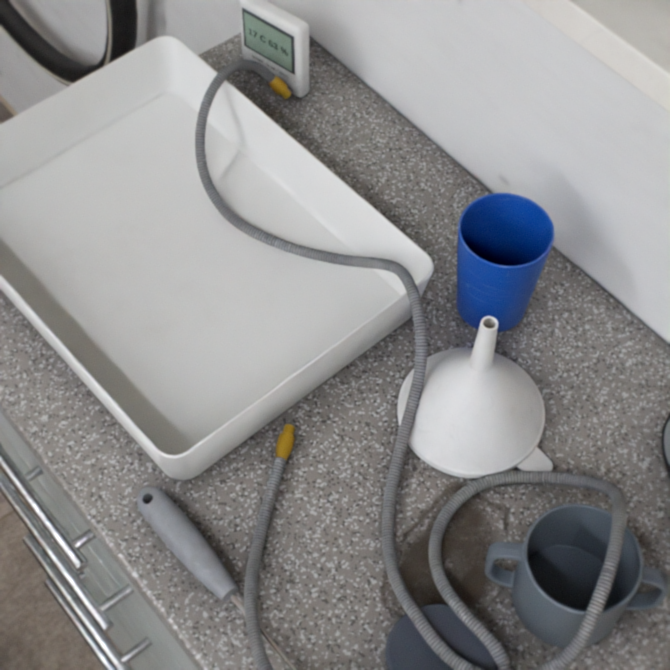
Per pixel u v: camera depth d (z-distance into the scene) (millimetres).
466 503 889
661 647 829
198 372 946
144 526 876
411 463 907
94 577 1332
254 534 864
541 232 931
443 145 1090
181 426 918
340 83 1133
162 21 1452
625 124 873
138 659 1443
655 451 916
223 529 875
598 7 515
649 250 931
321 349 960
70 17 1709
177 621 835
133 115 1101
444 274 1008
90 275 998
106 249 1014
